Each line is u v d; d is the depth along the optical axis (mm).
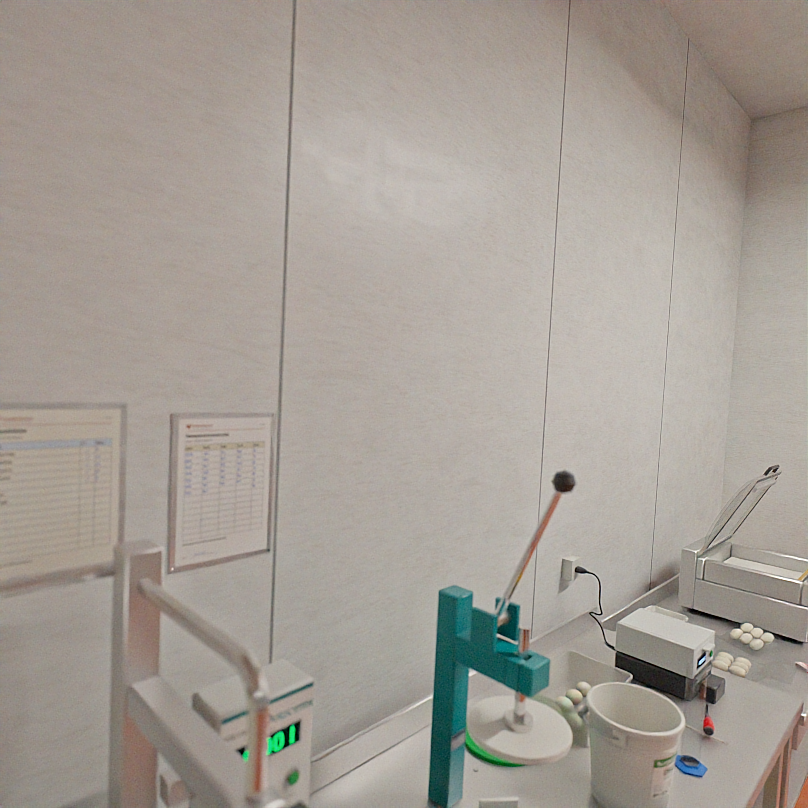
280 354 1287
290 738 1003
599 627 2313
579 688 1774
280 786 999
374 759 1452
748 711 1753
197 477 1163
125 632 892
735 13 2636
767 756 1539
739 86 3261
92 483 1023
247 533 1255
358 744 1415
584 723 1650
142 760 923
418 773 1408
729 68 3085
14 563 947
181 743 765
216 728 909
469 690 1734
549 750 1088
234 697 963
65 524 997
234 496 1226
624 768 1267
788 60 2986
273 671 1052
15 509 942
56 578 860
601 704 1429
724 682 1835
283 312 1285
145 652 915
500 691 1799
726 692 1858
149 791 935
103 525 1041
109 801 938
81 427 1004
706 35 2809
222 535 1212
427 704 1596
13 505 940
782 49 2893
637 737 1242
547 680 1149
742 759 1521
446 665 1264
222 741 771
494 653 1168
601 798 1317
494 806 1268
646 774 1255
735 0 2549
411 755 1474
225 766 722
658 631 1887
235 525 1232
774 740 1612
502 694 1782
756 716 1728
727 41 2849
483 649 1171
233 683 1006
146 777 930
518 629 1161
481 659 1191
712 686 1790
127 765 907
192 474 1155
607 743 1290
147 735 839
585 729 1621
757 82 3211
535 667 1116
